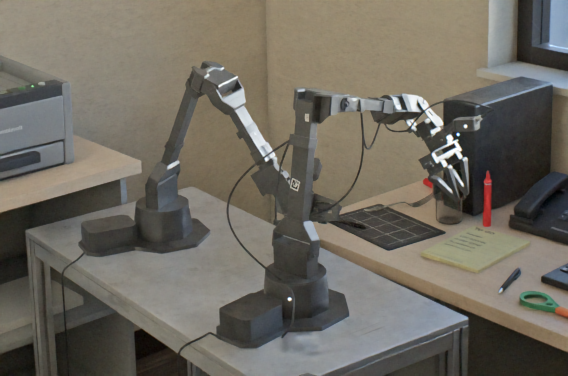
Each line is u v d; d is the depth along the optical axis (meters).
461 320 2.445
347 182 3.867
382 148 3.720
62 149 3.109
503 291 2.603
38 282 2.993
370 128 3.746
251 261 2.761
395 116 2.658
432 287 2.657
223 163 4.025
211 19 3.898
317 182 3.979
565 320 2.464
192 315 2.508
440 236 2.904
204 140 3.959
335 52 3.809
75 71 3.612
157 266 2.753
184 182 3.935
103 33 3.652
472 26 3.367
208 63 2.789
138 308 2.570
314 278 2.463
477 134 2.964
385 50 3.640
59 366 3.599
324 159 3.933
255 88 4.060
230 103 2.721
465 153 2.991
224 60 3.958
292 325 2.429
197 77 2.727
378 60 3.670
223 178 4.035
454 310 2.724
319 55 3.869
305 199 2.460
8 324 3.099
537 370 2.961
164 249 2.822
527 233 2.903
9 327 3.102
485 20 3.328
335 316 2.460
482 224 2.966
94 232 2.817
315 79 3.902
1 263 3.519
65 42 3.575
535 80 3.146
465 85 3.422
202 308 2.538
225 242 2.872
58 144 3.099
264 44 4.054
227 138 4.019
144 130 3.803
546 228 2.871
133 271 2.731
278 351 2.346
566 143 3.189
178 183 3.921
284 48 3.993
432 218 3.015
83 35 3.609
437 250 2.802
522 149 3.085
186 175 3.936
